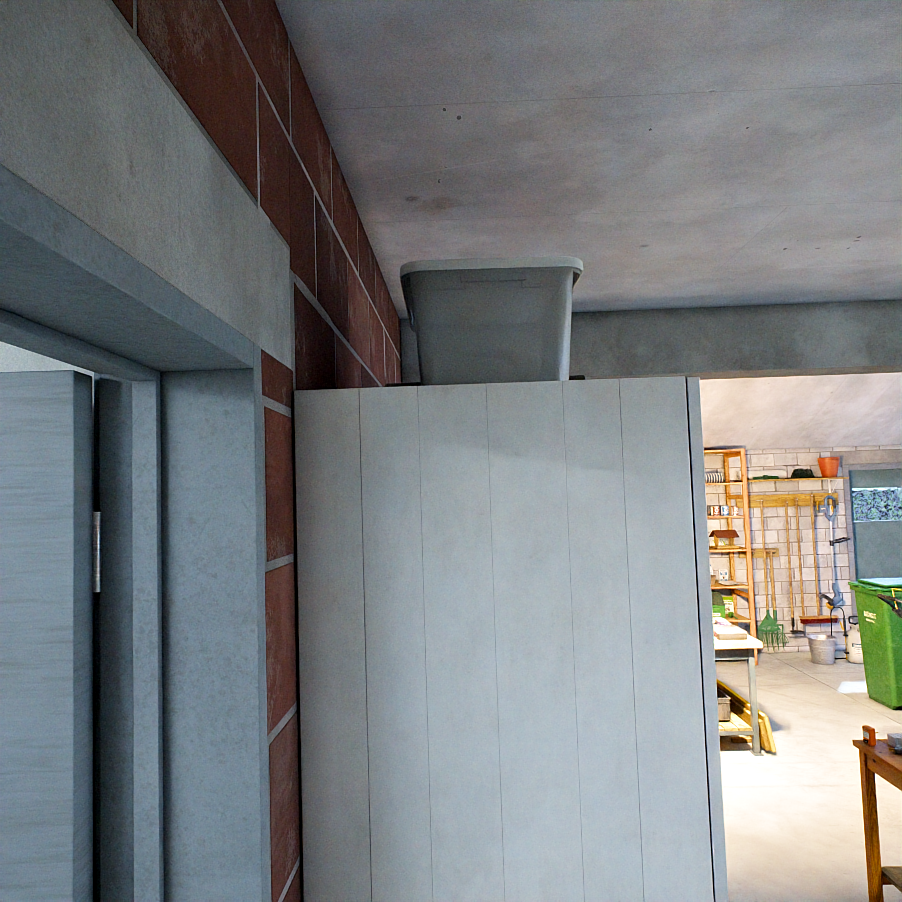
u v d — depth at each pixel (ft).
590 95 3.879
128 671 2.511
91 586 2.505
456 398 3.088
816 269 7.164
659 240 6.178
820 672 22.212
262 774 2.503
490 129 4.205
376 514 3.065
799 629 25.082
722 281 7.474
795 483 25.403
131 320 1.851
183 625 2.516
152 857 2.430
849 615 25.068
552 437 3.067
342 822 2.987
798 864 11.035
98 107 1.519
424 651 3.023
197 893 2.457
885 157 4.738
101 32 1.544
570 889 2.947
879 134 4.421
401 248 6.165
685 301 8.226
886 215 5.772
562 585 3.026
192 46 2.075
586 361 8.511
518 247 6.236
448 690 3.011
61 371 2.432
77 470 2.435
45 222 1.306
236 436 2.554
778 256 6.717
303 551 3.063
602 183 4.994
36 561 2.390
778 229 6.007
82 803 2.397
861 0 3.186
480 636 3.021
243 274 2.490
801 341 8.461
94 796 2.510
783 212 5.636
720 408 22.930
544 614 3.020
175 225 1.909
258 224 2.699
